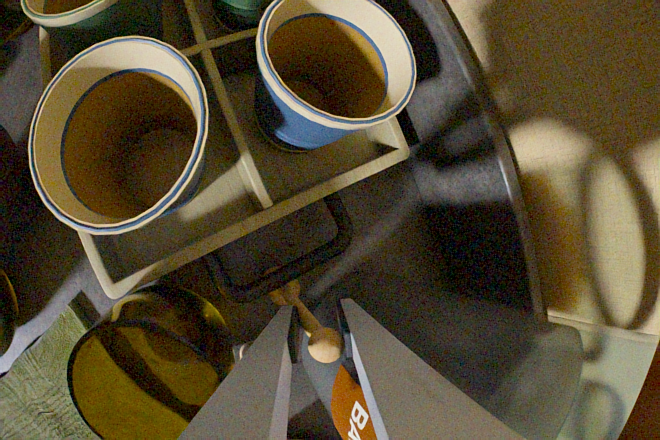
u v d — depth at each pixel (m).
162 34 0.136
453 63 0.144
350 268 0.207
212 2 0.147
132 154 0.141
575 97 0.113
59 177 0.072
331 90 0.178
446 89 0.159
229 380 0.056
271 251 0.185
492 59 0.148
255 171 0.135
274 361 0.066
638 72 0.074
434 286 0.237
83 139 0.091
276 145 0.172
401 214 0.225
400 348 0.067
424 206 0.234
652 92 0.072
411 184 0.230
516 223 0.154
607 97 0.096
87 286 0.135
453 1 0.148
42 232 0.122
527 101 0.142
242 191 0.172
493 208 0.167
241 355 0.166
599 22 0.080
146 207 0.135
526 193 0.171
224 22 0.154
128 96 0.103
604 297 0.133
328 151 0.194
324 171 0.193
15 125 0.110
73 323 0.124
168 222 0.154
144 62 0.085
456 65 0.143
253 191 0.142
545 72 0.122
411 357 0.062
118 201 0.114
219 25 0.160
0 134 0.073
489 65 0.153
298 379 0.188
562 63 0.110
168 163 0.150
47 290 0.121
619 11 0.068
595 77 0.097
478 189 0.172
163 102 0.117
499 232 0.170
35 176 0.059
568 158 0.132
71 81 0.068
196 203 0.161
